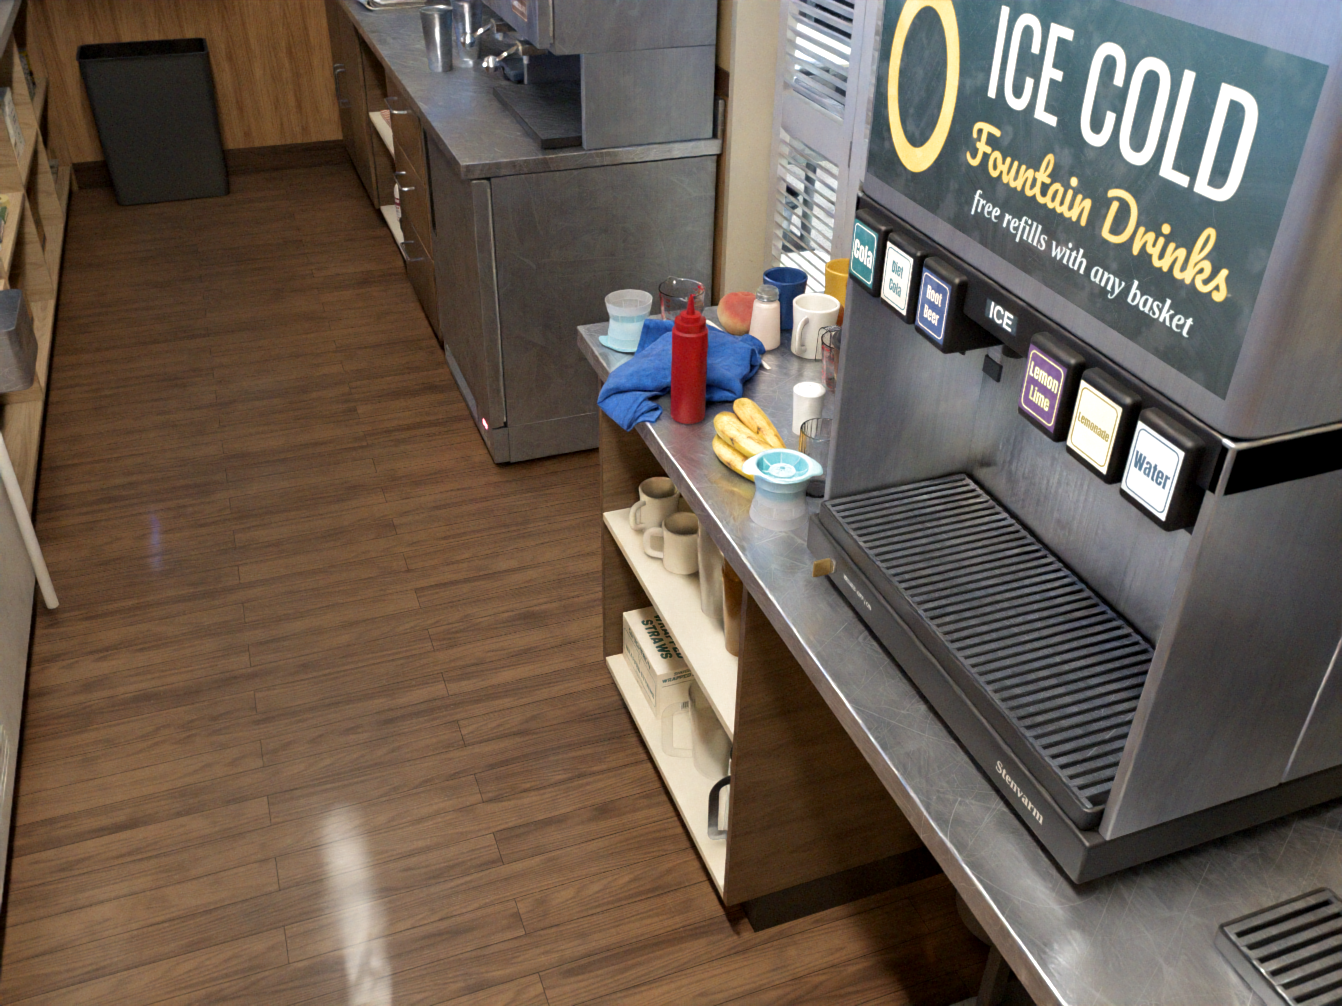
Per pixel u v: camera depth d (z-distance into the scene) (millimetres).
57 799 2404
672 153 3112
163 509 3270
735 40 2961
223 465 3463
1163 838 1137
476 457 3523
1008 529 1471
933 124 1150
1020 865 1171
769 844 2043
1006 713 1202
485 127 3187
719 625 2113
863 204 1306
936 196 1168
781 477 1622
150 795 2417
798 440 1847
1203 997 1054
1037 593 1404
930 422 1518
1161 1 854
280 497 3329
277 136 5567
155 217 5108
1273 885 1156
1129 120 904
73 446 3537
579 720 2616
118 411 3715
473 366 3430
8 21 4124
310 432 3627
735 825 1982
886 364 1443
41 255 4022
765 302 2057
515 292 3167
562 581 3031
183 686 2685
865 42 2602
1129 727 1186
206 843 2318
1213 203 842
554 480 3426
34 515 3235
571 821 2379
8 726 2353
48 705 2627
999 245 1087
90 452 3510
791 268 2184
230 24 5252
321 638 2831
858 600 1453
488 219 3036
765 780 1948
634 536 2335
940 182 1157
